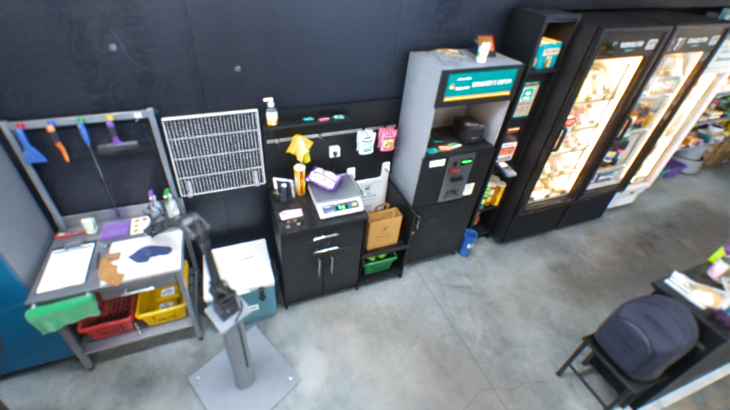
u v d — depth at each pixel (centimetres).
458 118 249.8
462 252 310.0
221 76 196.2
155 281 195.2
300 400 210.6
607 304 276.5
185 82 191.7
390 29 213.4
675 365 187.5
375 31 211.0
